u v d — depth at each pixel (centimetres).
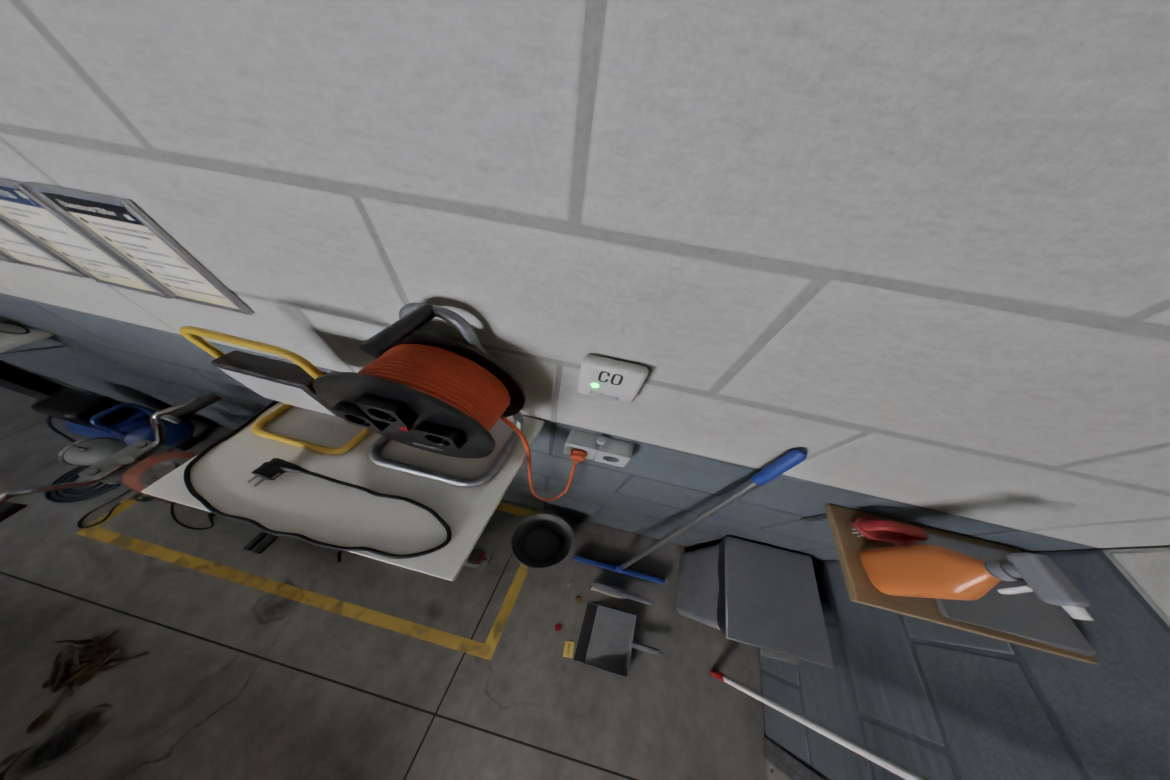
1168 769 47.4
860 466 55.8
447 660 121.3
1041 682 61.4
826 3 16.9
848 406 43.4
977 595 47.4
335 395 43.9
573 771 104.5
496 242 34.3
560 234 31.8
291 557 141.0
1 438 167.3
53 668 107.4
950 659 75.2
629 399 49.8
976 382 35.1
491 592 139.0
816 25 17.5
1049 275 25.0
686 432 60.2
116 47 26.7
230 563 137.1
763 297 32.4
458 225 33.6
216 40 24.7
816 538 97.6
